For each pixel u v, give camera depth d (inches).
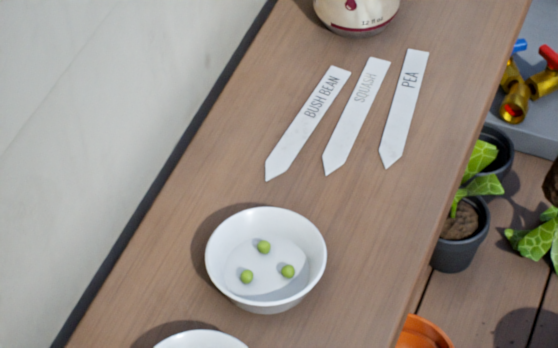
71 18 26.68
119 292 30.06
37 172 27.29
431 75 35.26
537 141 55.53
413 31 36.59
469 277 51.60
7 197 26.30
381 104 34.47
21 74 25.23
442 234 50.36
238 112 34.33
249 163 32.98
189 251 30.92
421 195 32.10
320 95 34.66
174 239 31.19
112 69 29.64
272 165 32.83
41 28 25.57
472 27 36.68
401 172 32.67
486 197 53.84
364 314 29.51
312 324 29.33
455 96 34.65
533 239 51.62
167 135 33.71
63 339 30.43
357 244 31.00
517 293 50.99
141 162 32.47
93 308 29.74
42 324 29.18
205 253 30.87
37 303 28.69
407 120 33.92
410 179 32.50
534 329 49.77
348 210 31.78
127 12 29.72
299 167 32.85
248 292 29.81
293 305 29.54
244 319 29.45
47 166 27.66
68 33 26.70
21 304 27.97
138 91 31.31
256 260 30.48
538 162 56.08
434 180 32.46
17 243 27.16
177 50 33.05
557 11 63.19
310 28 36.75
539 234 51.62
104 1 27.94
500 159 54.34
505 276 51.61
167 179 32.67
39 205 27.72
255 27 38.34
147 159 32.80
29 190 27.13
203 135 33.73
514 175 55.55
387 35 36.48
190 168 32.88
